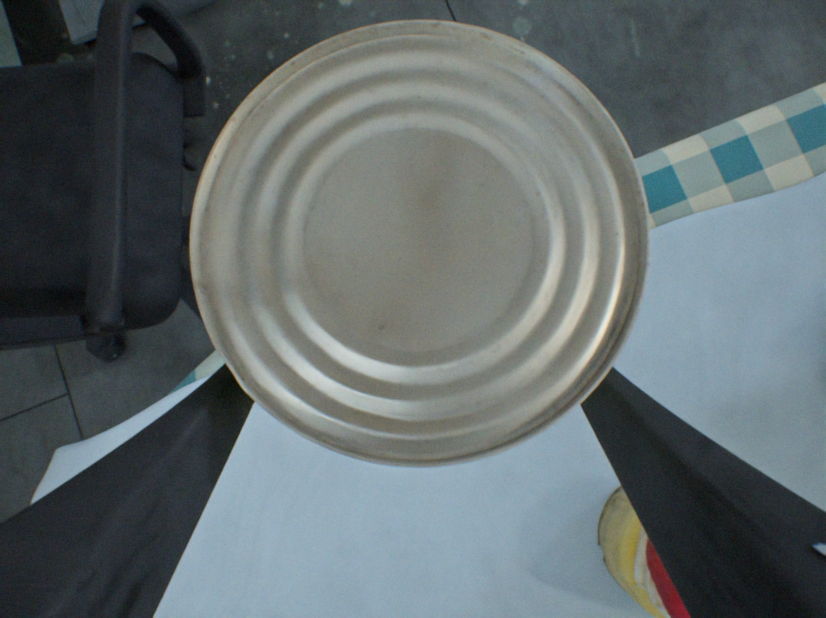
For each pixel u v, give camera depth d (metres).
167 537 0.072
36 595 0.051
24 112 0.842
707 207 0.343
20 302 0.813
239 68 1.350
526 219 0.090
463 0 1.302
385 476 0.348
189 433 0.080
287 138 0.093
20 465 1.314
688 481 0.069
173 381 1.292
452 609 0.336
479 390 0.086
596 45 1.256
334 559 0.347
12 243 0.814
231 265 0.090
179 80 0.909
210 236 0.091
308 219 0.091
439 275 0.089
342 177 0.092
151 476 0.069
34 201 0.822
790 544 0.057
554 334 0.087
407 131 0.093
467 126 0.092
